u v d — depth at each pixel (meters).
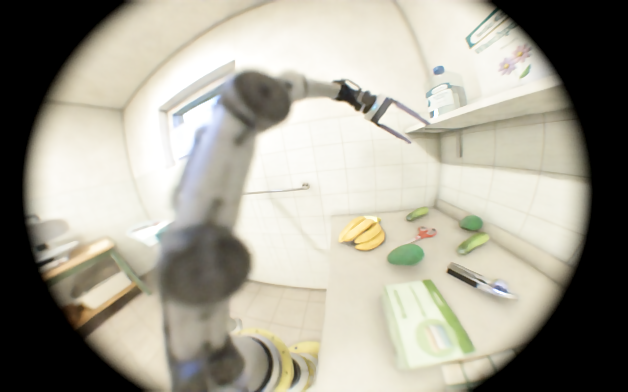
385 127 0.286
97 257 0.426
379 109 0.258
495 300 0.099
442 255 0.282
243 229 0.889
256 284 1.064
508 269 0.136
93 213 0.613
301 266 0.906
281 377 0.087
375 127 0.552
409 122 0.509
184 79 0.615
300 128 0.615
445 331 0.084
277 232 0.836
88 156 0.567
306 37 0.443
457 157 0.416
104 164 0.746
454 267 0.221
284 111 0.121
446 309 0.116
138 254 1.001
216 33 0.466
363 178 0.637
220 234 0.081
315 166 0.662
